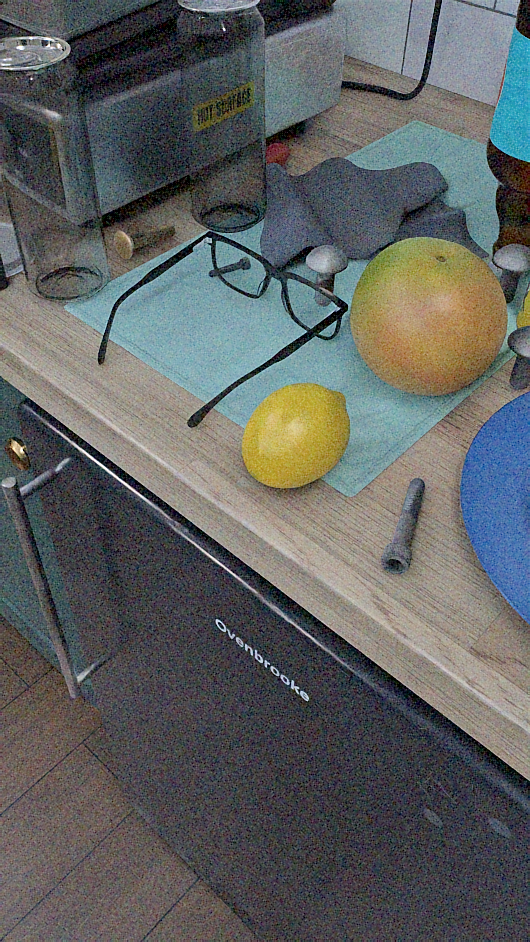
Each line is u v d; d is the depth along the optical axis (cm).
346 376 56.4
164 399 54.6
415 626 42.7
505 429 50.6
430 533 47.0
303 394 46.3
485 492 46.9
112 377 56.0
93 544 68.0
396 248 51.0
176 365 56.9
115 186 65.6
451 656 41.5
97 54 62.7
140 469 53.2
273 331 59.8
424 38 89.1
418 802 51.4
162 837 117.4
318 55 75.8
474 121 85.3
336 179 69.7
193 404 54.3
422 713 46.4
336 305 55.5
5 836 122.3
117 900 116.5
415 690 44.0
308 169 77.3
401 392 55.4
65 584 80.5
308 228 64.4
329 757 57.5
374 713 48.9
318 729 56.2
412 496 47.7
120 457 54.4
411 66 92.0
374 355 51.4
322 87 78.6
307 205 69.1
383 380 53.6
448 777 46.8
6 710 136.2
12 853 120.6
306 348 58.5
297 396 46.2
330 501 48.6
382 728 49.2
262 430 45.9
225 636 58.7
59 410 57.3
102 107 60.8
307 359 57.6
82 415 55.0
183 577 58.2
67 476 63.4
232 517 47.9
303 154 79.4
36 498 87.8
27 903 116.0
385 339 50.0
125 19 61.2
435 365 49.6
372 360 52.0
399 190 70.9
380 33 92.4
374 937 73.1
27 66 49.2
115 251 67.0
